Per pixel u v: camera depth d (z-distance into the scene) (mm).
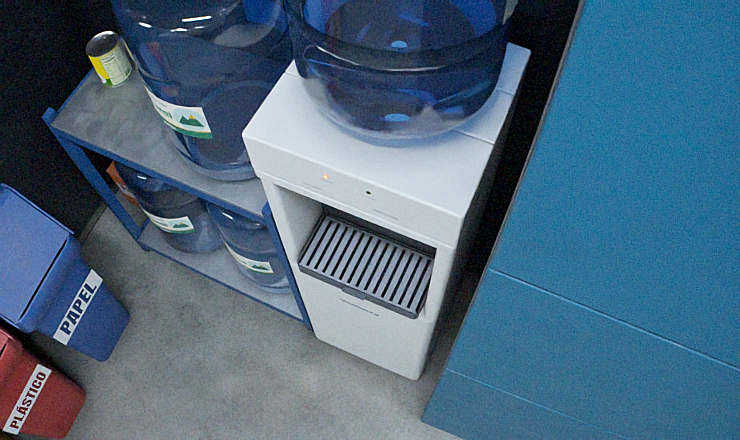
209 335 1634
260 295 1579
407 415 1516
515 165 1150
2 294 1115
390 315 1136
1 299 1112
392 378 1564
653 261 404
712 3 214
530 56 887
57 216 1611
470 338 723
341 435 1497
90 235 1793
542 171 380
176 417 1525
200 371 1586
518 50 821
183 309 1671
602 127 318
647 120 295
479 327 677
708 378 522
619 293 466
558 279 495
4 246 1132
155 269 1732
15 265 1140
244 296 1685
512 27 853
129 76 1194
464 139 750
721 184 303
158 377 1578
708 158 293
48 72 1358
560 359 653
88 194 1721
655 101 281
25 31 1220
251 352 1609
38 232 1180
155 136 1118
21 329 1160
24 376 1212
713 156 290
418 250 1098
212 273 1612
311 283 1184
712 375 512
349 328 1353
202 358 1603
